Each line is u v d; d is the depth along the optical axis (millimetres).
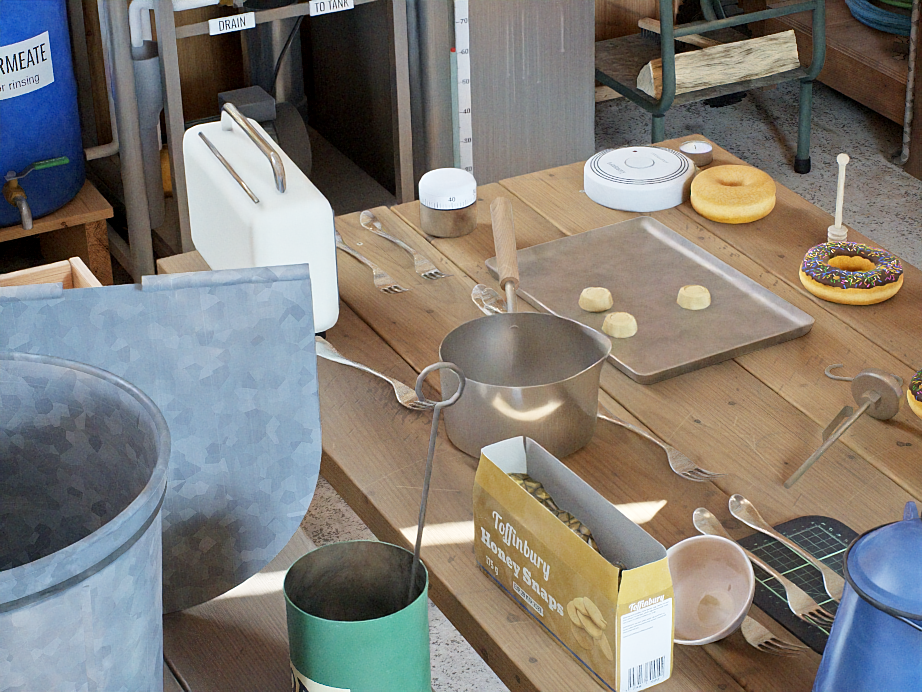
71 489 1530
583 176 2478
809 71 4205
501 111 3888
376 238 2346
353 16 4021
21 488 1542
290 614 1502
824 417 1977
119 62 3478
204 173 2176
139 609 1377
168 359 1668
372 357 2105
